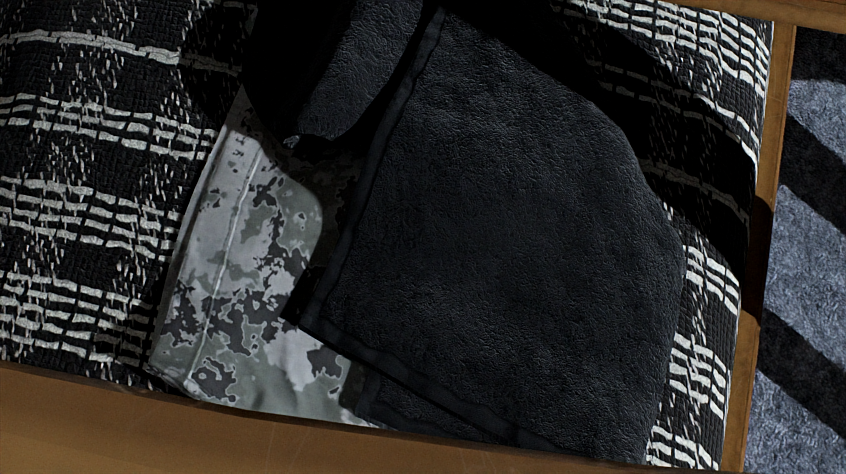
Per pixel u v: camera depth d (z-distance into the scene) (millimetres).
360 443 153
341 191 634
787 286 1195
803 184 1247
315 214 633
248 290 618
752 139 700
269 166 650
